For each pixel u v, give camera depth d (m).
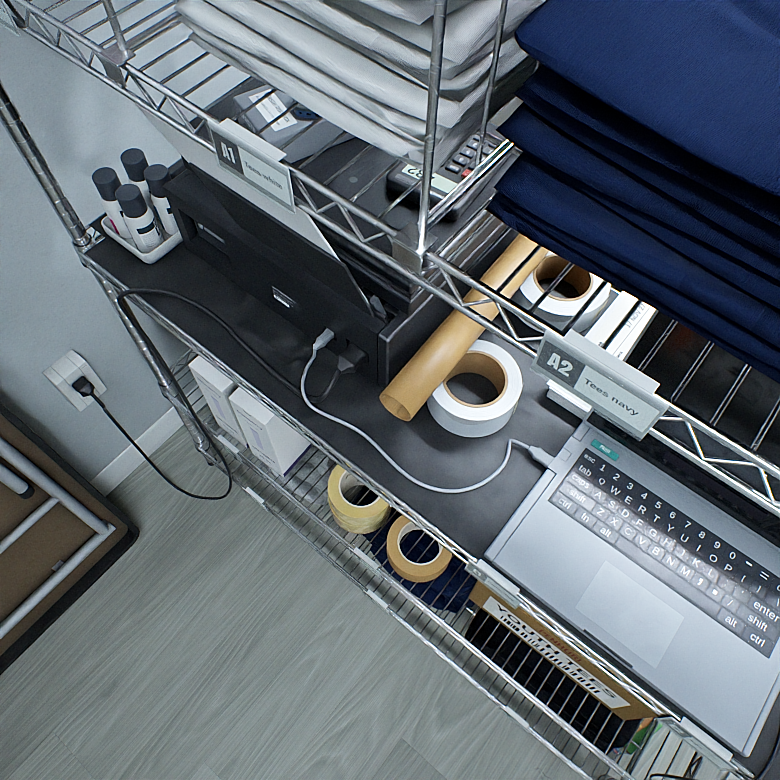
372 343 0.781
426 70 0.365
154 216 0.935
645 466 0.801
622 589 0.728
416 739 1.436
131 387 1.537
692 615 0.716
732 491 0.744
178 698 1.470
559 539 0.755
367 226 0.753
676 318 0.363
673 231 0.341
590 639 0.713
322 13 0.388
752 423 0.684
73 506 1.390
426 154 0.338
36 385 1.292
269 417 1.067
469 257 0.814
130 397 1.556
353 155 0.810
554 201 0.365
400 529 1.169
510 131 0.357
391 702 1.472
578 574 0.736
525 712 1.465
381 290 0.760
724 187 0.297
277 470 1.255
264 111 0.782
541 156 0.349
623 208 0.350
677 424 0.742
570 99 0.323
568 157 0.347
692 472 0.763
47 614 1.540
